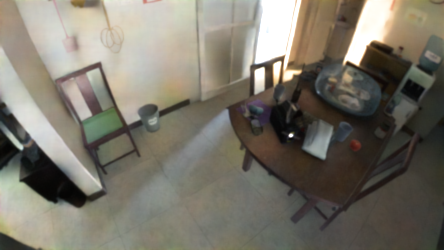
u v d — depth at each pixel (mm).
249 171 1743
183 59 2015
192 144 2003
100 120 1636
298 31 2806
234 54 2322
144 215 1482
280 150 929
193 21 1775
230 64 2382
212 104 2474
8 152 1890
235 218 1444
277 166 864
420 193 1373
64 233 1348
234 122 1085
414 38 1449
